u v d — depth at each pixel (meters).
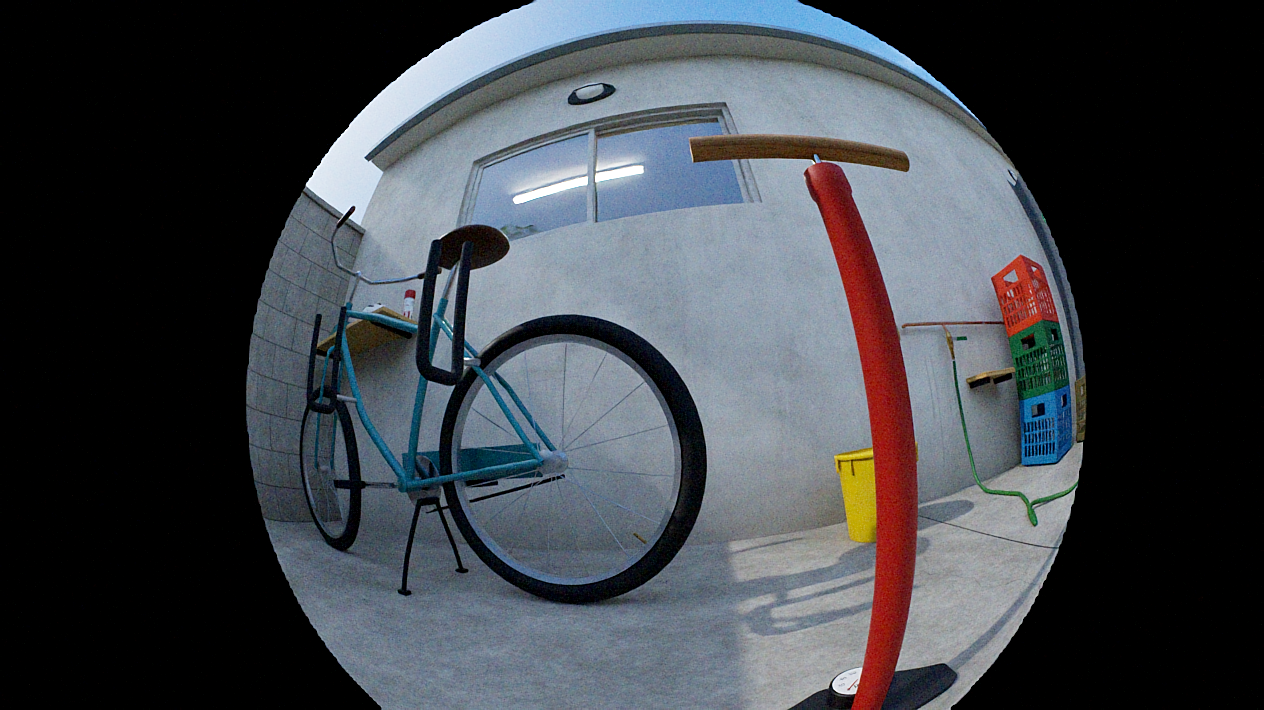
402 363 1.556
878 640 0.228
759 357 1.353
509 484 1.407
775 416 1.321
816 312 1.347
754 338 1.364
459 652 0.455
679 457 0.784
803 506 1.269
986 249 1.266
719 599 0.748
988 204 1.282
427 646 0.439
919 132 1.394
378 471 1.509
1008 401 1.175
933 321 1.279
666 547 0.752
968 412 1.212
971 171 1.318
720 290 1.401
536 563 1.146
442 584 0.826
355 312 0.982
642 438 1.367
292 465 1.122
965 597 0.388
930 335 1.275
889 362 0.252
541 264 1.510
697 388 1.366
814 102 1.488
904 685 0.239
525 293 1.501
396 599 0.626
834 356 1.320
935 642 0.312
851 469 0.963
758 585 0.798
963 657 0.219
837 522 1.244
